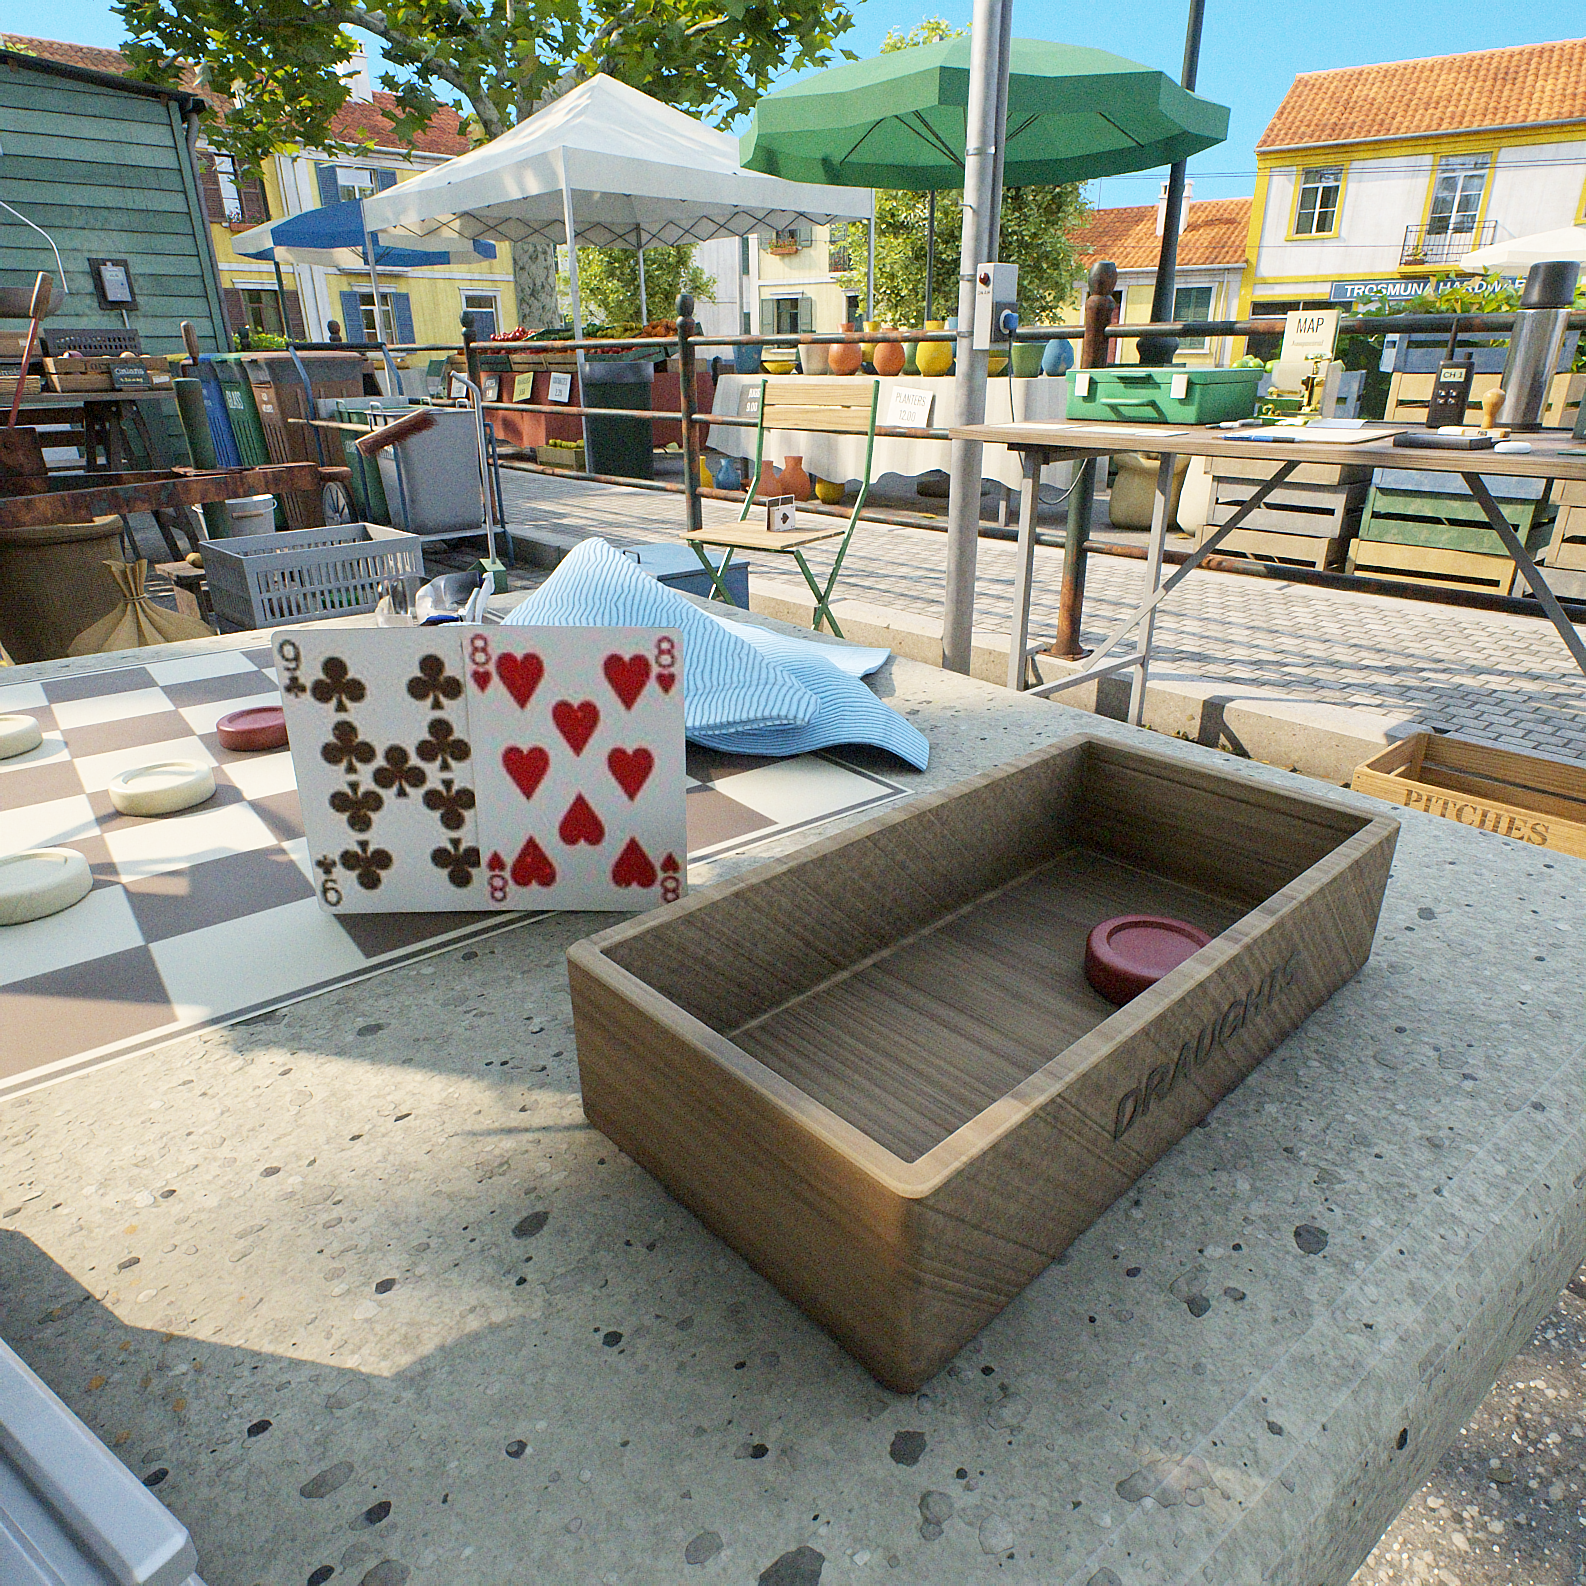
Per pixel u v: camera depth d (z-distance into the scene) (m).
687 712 0.442
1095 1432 0.169
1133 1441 0.168
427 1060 0.260
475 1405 0.175
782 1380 0.178
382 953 0.306
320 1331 0.188
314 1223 0.212
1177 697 2.620
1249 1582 0.155
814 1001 0.273
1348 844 0.265
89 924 0.324
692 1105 0.198
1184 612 3.362
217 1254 0.204
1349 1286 0.195
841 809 0.399
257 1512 0.159
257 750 0.465
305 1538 0.155
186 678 0.571
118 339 4.420
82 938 0.316
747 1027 0.262
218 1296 0.195
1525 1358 1.009
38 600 2.986
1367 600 3.480
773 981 0.266
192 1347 0.185
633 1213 0.213
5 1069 0.258
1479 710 2.433
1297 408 2.001
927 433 3.053
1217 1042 0.227
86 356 4.355
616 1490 0.161
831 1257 0.177
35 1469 0.145
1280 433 1.779
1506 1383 0.985
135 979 0.295
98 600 3.101
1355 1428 0.175
